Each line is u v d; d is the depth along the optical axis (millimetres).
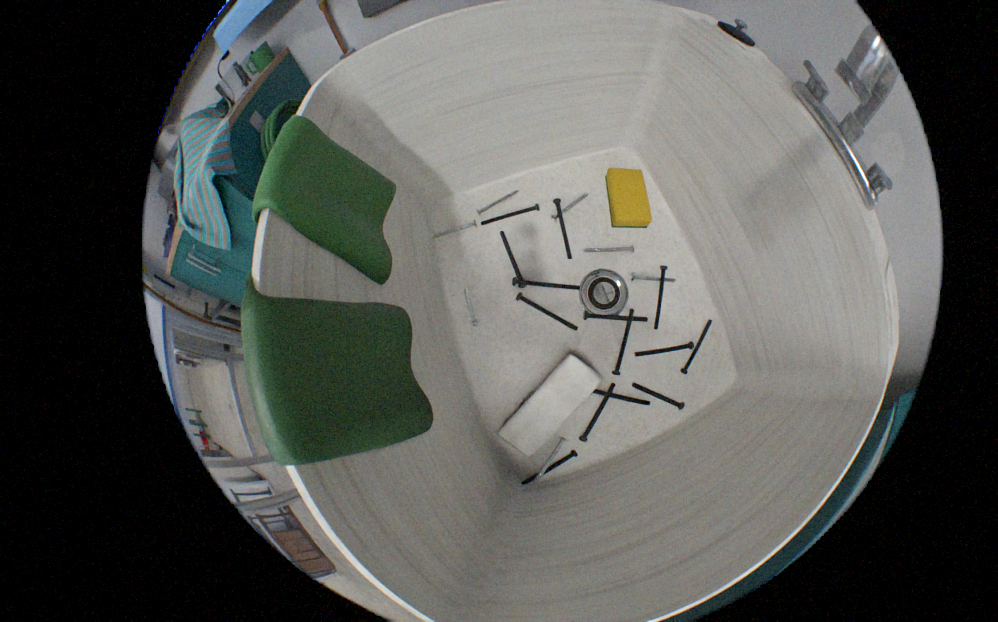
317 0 233
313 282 133
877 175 65
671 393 331
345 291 169
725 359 343
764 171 216
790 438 119
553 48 257
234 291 451
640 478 216
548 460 278
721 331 361
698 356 349
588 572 79
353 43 492
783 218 207
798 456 85
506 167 443
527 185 462
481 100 300
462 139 350
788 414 157
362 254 192
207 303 376
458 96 280
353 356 132
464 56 231
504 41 230
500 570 92
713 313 373
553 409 292
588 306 385
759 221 248
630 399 326
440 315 354
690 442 243
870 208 85
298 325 93
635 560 80
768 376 251
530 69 279
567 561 102
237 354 646
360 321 149
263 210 96
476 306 388
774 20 121
